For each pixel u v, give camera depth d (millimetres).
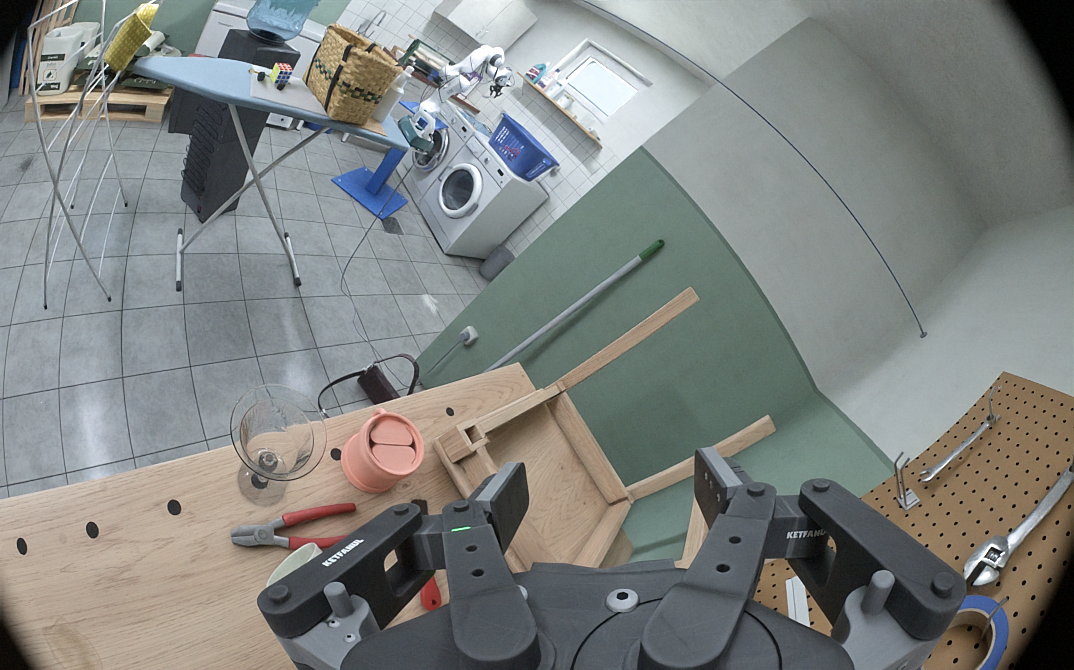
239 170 1116
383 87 857
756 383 904
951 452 175
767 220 829
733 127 828
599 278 1159
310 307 1431
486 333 1447
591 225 1150
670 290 1032
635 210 1059
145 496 175
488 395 709
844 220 679
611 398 1180
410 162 2725
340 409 1282
